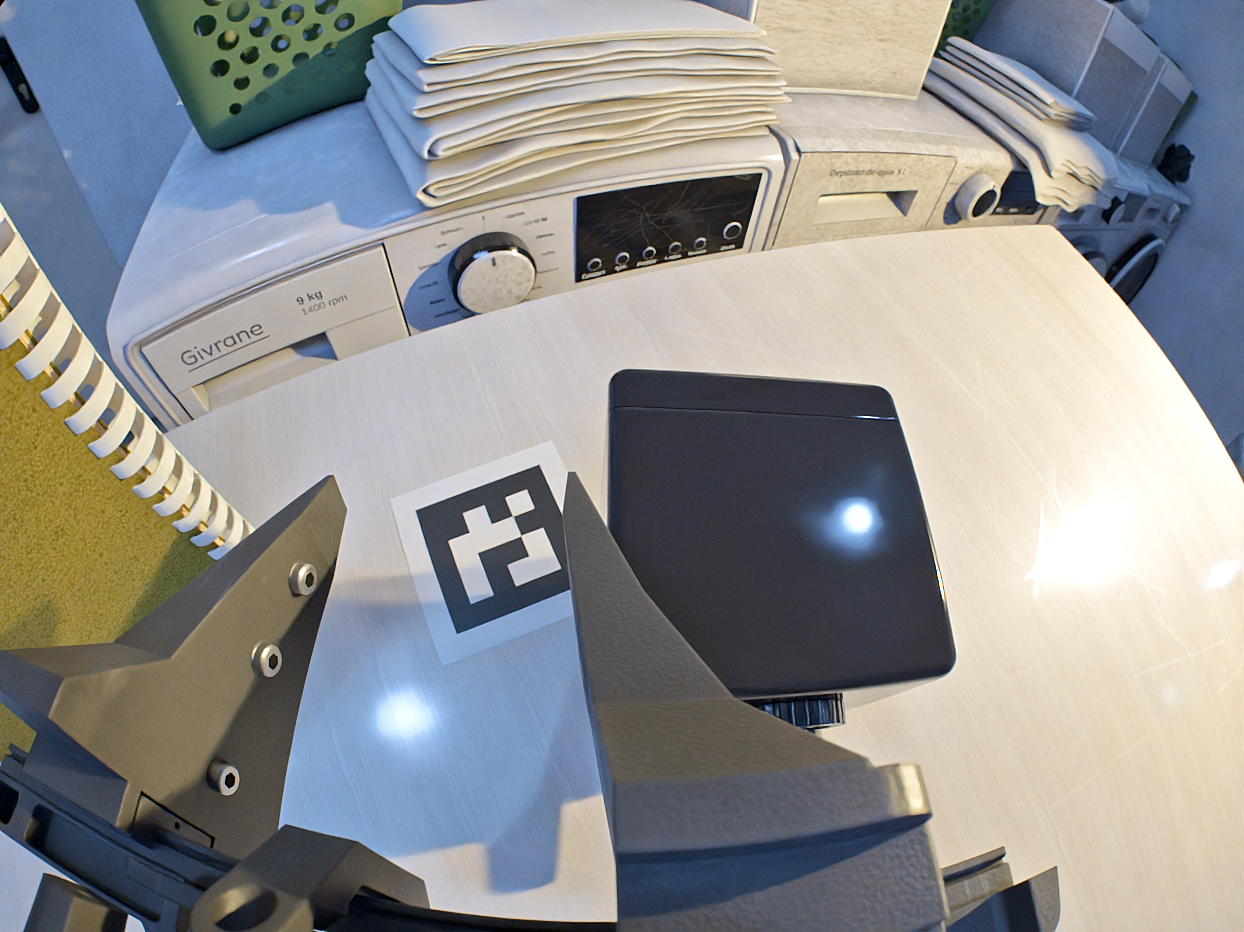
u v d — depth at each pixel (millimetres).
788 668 115
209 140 375
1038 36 591
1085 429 346
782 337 351
